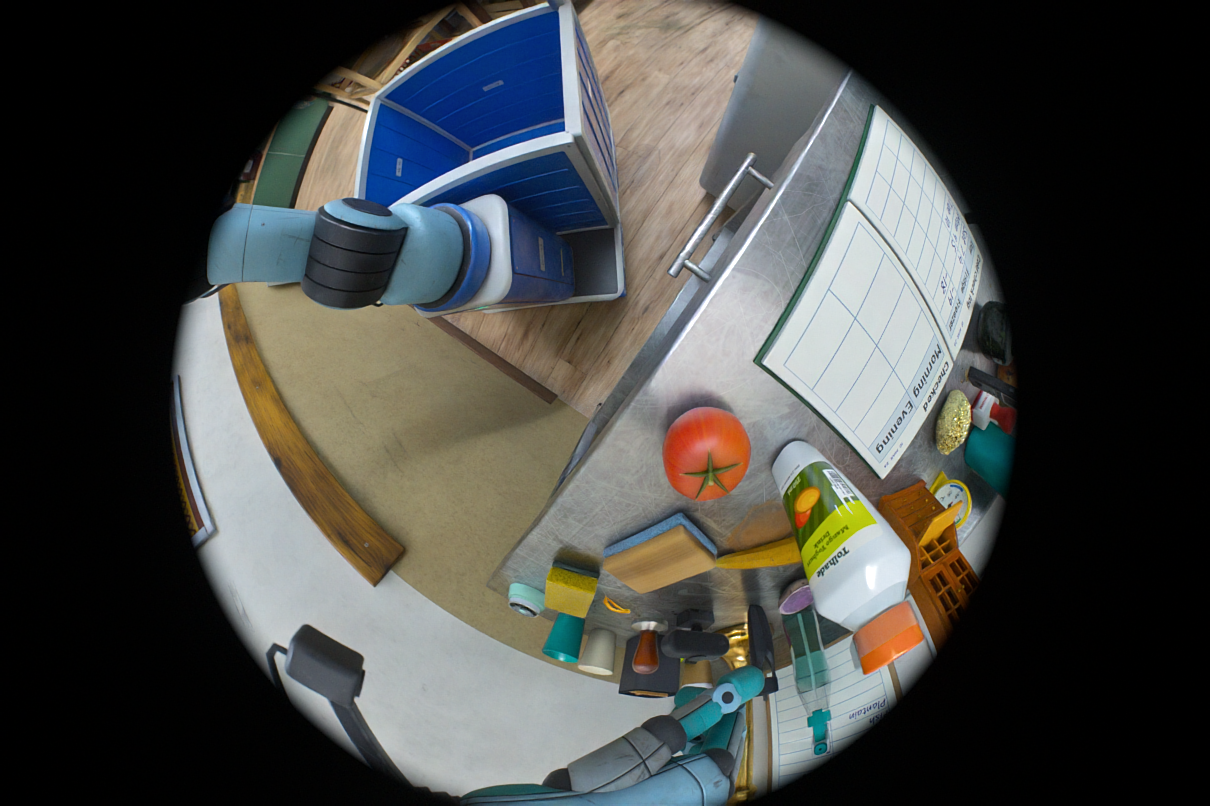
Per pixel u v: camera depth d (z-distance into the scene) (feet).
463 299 1.297
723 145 1.228
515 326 3.551
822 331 0.432
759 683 0.252
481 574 1.397
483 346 3.725
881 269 0.325
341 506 1.065
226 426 0.625
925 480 0.467
